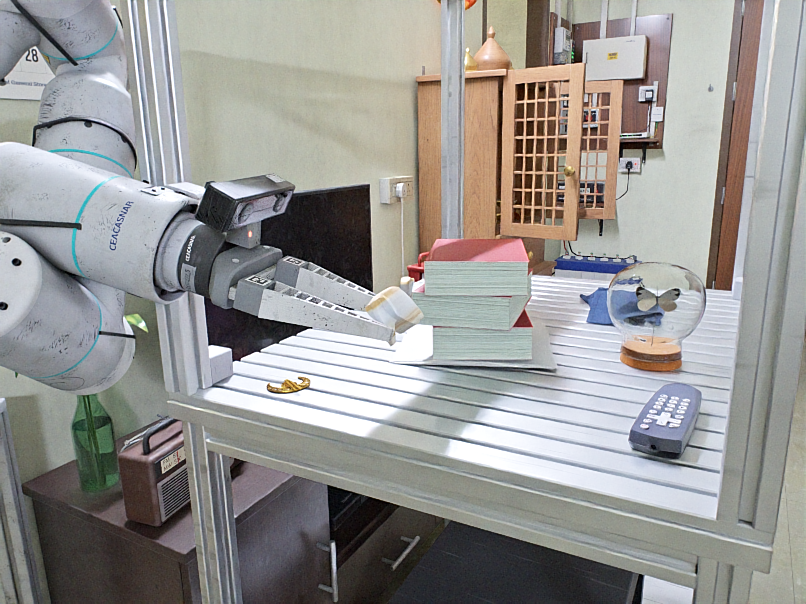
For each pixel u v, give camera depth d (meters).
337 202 1.599
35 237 0.522
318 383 0.769
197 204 0.550
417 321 0.526
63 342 0.553
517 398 0.712
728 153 3.684
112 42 0.743
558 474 0.547
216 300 0.495
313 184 1.796
